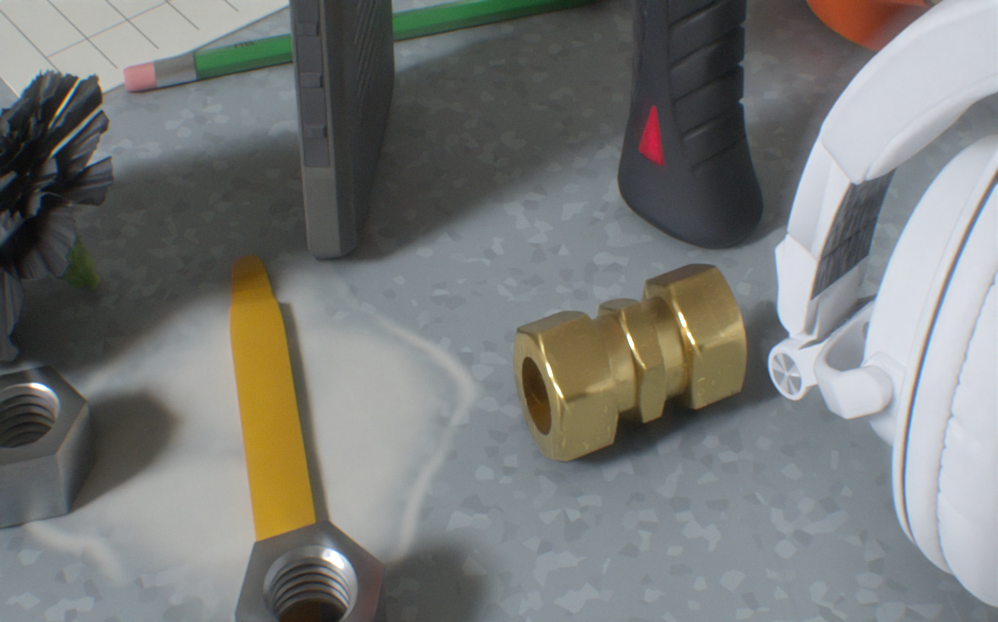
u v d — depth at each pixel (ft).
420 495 1.391
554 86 1.810
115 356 1.522
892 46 1.173
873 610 1.291
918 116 1.174
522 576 1.329
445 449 1.431
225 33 1.902
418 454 1.428
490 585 1.324
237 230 1.651
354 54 1.543
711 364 1.401
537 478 1.404
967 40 1.117
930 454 1.160
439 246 1.624
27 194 1.459
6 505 1.365
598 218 1.647
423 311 1.557
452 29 1.890
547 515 1.375
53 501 1.375
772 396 1.464
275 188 1.697
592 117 1.767
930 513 1.189
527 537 1.358
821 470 1.399
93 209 1.683
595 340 1.373
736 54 1.541
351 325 1.547
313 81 1.489
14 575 1.342
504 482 1.402
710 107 1.549
